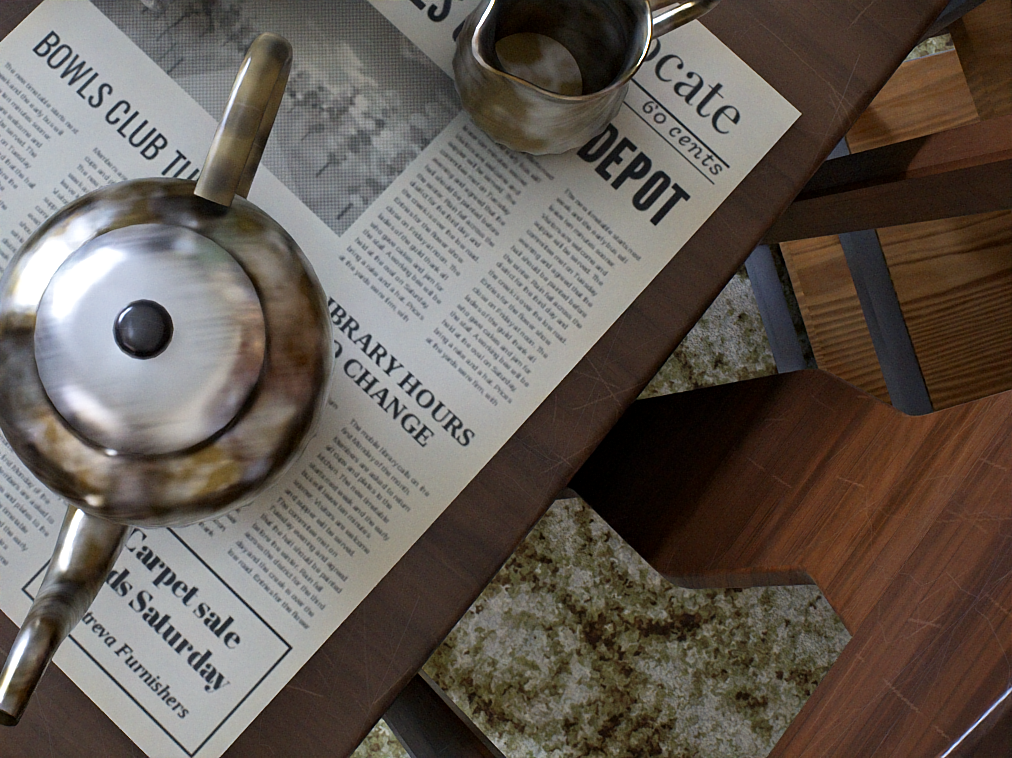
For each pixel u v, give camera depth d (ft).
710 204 2.064
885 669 1.354
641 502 2.217
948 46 4.816
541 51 2.059
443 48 2.086
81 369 1.547
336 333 2.003
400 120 2.063
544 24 2.048
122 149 2.032
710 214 2.062
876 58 2.145
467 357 2.007
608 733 4.358
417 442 1.983
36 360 1.581
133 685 1.907
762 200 2.096
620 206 2.057
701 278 2.070
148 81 2.052
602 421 2.026
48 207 2.012
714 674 4.407
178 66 2.058
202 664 1.917
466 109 1.943
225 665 1.918
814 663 4.430
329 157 2.047
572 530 4.461
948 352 3.771
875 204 2.289
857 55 2.144
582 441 2.019
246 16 2.077
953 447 1.567
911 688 1.299
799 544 1.703
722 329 4.600
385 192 2.043
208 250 1.602
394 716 2.306
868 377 4.385
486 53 1.768
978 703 1.208
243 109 1.673
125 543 1.774
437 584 1.973
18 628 1.931
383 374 1.997
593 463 2.536
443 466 1.979
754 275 4.568
